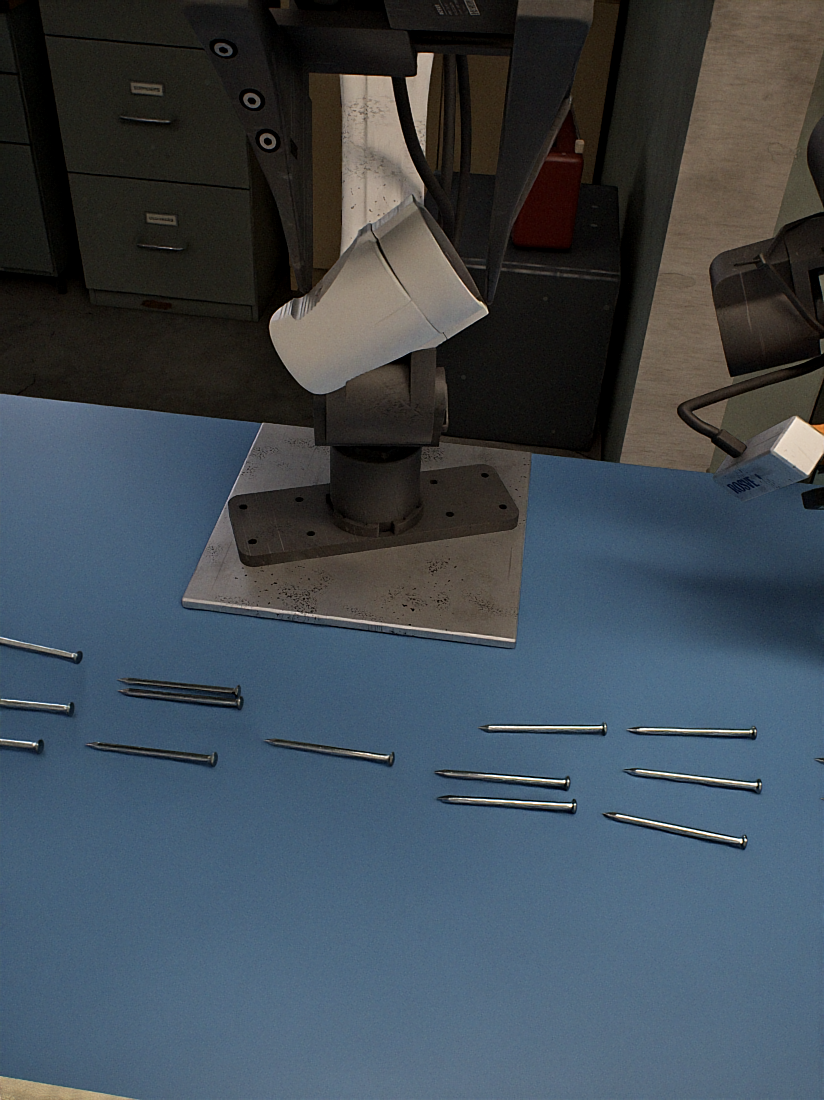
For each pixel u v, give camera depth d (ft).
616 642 2.240
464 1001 1.616
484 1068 1.539
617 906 1.753
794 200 3.962
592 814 1.894
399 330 1.229
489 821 1.873
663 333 4.363
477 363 5.414
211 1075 1.516
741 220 4.034
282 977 1.633
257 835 1.829
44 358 8.765
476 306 1.238
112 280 9.298
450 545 2.424
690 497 2.658
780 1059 1.569
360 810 1.879
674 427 4.630
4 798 1.867
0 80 8.409
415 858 1.807
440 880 1.776
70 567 2.351
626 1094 1.520
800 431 1.823
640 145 5.665
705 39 3.693
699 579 2.412
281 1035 1.564
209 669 2.129
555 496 2.637
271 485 2.574
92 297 9.494
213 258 9.034
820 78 3.696
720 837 1.847
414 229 1.195
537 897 1.759
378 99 1.897
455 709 2.074
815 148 1.912
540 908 1.744
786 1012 1.626
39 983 1.610
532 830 1.862
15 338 9.001
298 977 1.634
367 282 1.208
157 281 9.243
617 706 2.099
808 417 4.514
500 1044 1.567
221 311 9.403
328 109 8.801
